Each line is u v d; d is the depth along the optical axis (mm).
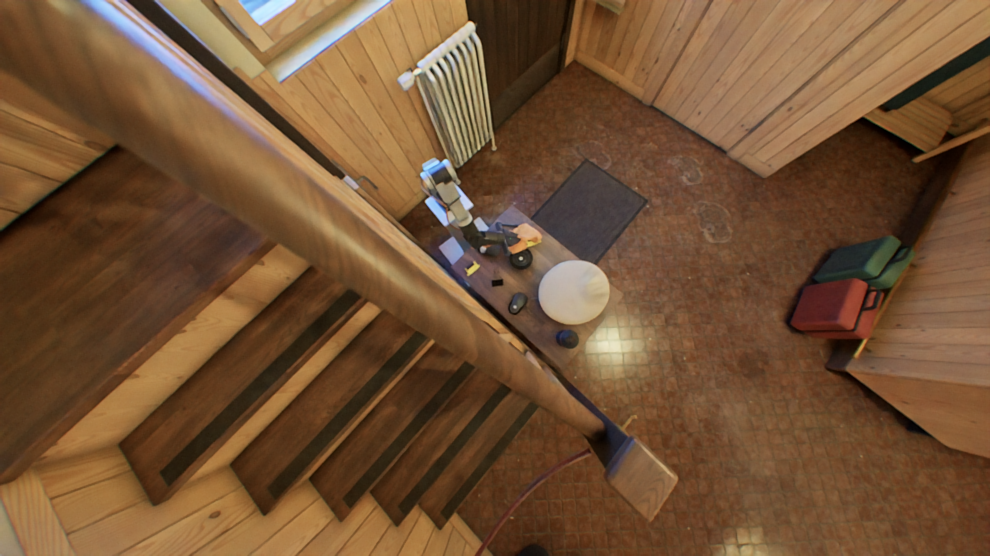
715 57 1517
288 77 866
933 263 1404
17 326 568
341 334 820
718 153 1876
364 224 177
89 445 615
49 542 497
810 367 1507
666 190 1816
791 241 1696
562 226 1765
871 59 1134
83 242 614
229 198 127
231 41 720
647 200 1798
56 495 546
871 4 1037
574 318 910
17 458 501
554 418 1488
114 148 681
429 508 1243
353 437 994
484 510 1389
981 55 1393
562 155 1913
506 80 1703
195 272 584
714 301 1618
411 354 881
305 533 825
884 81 1154
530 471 1427
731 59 1470
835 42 1173
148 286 580
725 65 1509
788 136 1546
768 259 1672
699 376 1516
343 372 876
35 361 547
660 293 1641
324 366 874
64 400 525
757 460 1404
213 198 126
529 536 1355
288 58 888
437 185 701
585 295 896
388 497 1101
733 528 1334
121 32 100
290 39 886
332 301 747
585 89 2058
